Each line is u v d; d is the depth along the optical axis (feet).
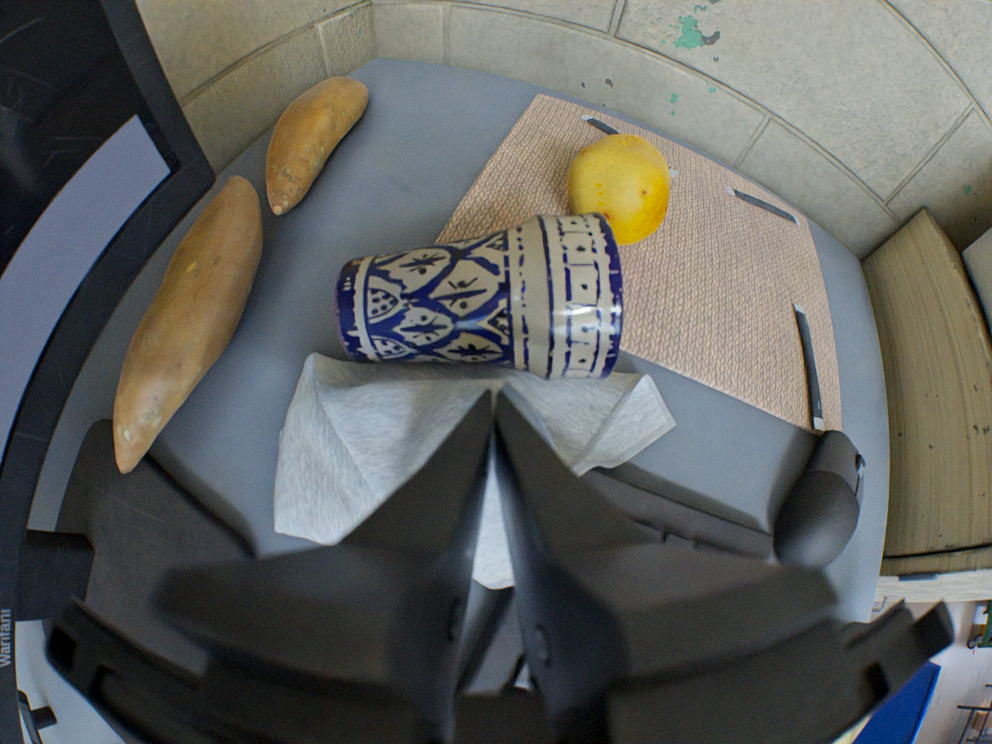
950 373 0.520
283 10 0.693
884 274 0.909
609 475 0.532
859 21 0.361
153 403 0.420
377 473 0.487
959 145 0.368
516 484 0.208
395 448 0.489
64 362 0.230
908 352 0.732
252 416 0.562
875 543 0.542
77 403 0.500
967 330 0.461
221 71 0.664
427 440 0.411
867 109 0.589
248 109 0.854
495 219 0.760
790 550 0.494
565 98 1.061
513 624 0.431
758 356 0.695
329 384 0.496
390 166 0.829
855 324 0.818
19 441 0.165
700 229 0.831
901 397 0.729
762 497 0.584
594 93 1.146
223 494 0.502
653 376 0.664
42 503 0.380
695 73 0.895
